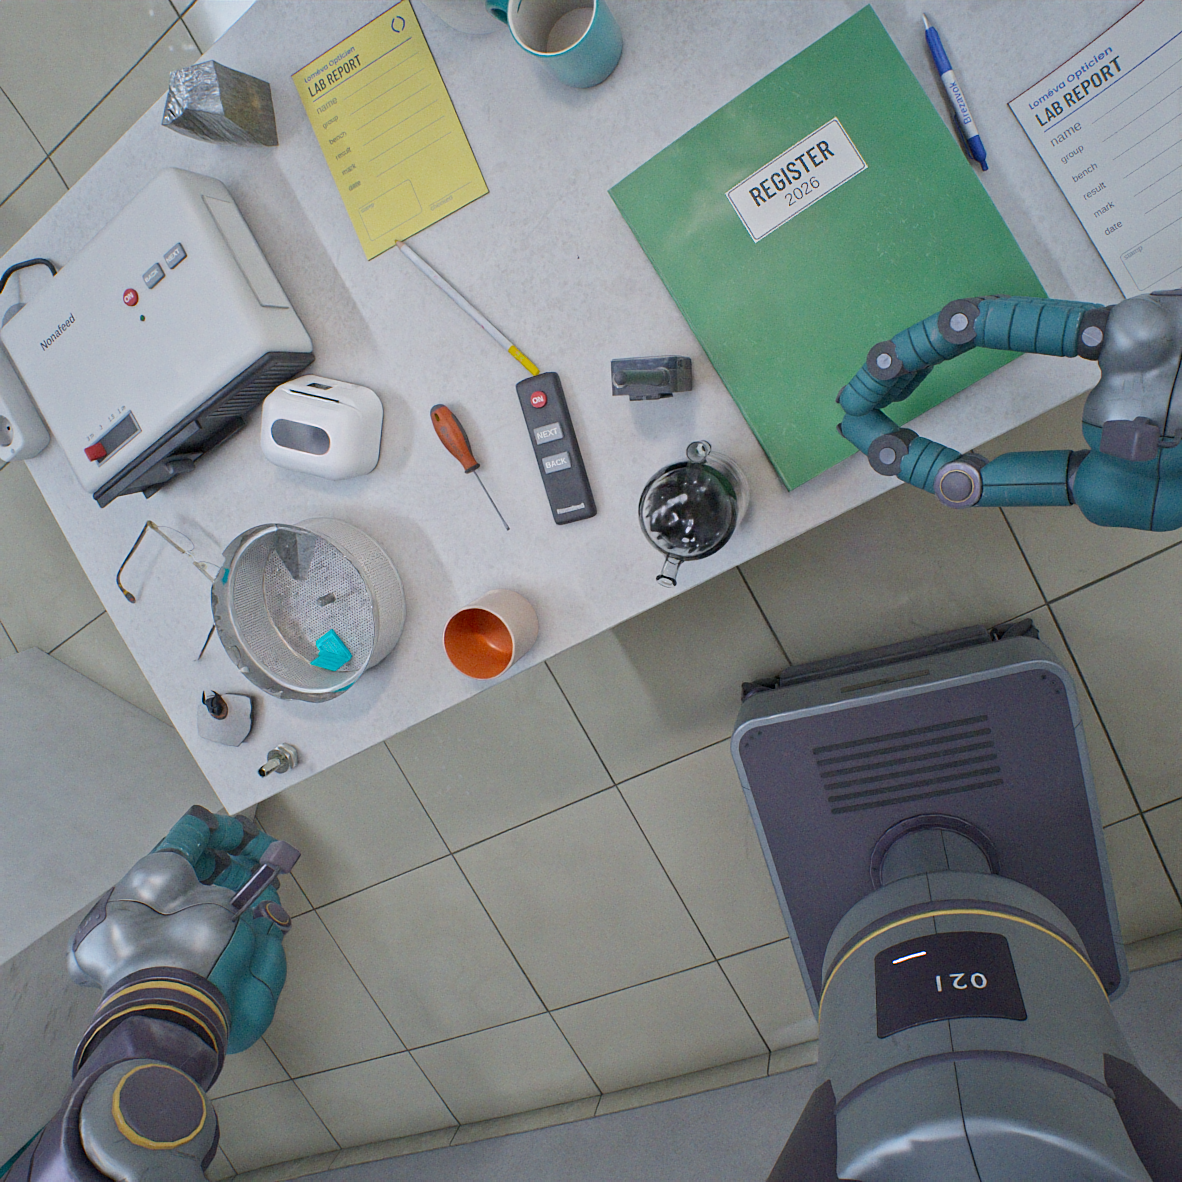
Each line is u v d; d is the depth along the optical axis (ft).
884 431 1.994
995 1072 2.346
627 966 6.154
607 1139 6.012
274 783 3.436
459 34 2.524
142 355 2.733
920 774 4.277
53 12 5.515
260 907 2.257
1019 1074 2.329
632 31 2.396
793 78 2.219
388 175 2.687
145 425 2.796
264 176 2.807
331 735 3.298
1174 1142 2.217
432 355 2.805
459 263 2.704
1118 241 2.195
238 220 2.749
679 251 2.397
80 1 5.445
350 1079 7.261
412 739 6.164
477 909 6.387
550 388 2.668
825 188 2.266
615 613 2.857
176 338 2.682
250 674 3.021
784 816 4.531
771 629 5.255
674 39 2.372
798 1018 5.885
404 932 6.638
